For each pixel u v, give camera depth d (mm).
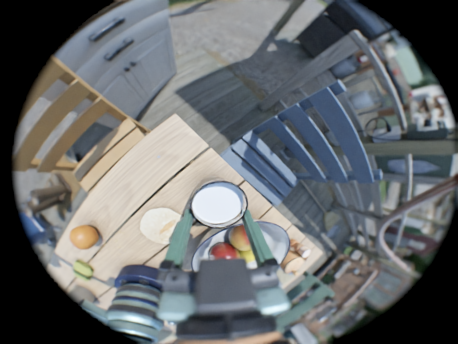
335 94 250
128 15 173
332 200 1505
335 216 1482
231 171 294
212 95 978
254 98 1089
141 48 386
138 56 419
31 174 427
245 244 233
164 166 251
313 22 764
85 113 251
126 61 378
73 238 127
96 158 412
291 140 491
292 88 686
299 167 1272
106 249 202
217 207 169
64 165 310
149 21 270
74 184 643
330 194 1478
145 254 237
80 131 280
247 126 1082
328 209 1492
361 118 1761
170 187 256
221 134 1021
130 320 78
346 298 832
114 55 278
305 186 1281
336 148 665
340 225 1662
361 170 353
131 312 94
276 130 499
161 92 851
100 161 420
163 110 872
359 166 349
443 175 580
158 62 586
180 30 805
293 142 493
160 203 250
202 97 955
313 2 1655
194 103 940
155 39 402
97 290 167
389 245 1069
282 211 1240
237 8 951
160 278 60
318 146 421
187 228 128
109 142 431
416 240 1656
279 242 282
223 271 56
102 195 207
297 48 1259
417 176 995
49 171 233
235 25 975
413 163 982
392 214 565
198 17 829
